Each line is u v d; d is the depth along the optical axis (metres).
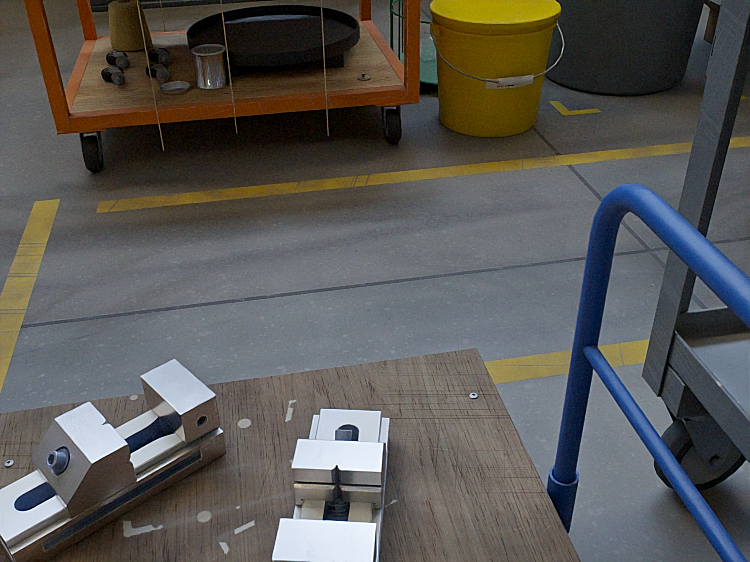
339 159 1.766
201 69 1.736
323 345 1.201
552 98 2.059
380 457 0.648
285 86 1.767
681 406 0.822
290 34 1.959
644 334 1.208
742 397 0.772
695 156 0.732
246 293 1.323
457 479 0.723
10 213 1.580
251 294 1.321
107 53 1.997
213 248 1.449
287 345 1.202
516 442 0.761
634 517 0.918
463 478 0.724
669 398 0.838
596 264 0.578
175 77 1.832
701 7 2.007
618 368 1.142
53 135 1.914
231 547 0.665
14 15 2.862
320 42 1.898
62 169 1.749
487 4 1.815
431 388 0.829
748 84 2.116
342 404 0.811
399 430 0.778
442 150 1.796
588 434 1.032
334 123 1.944
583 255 1.404
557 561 0.647
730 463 0.935
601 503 0.936
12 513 0.654
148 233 1.501
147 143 1.862
